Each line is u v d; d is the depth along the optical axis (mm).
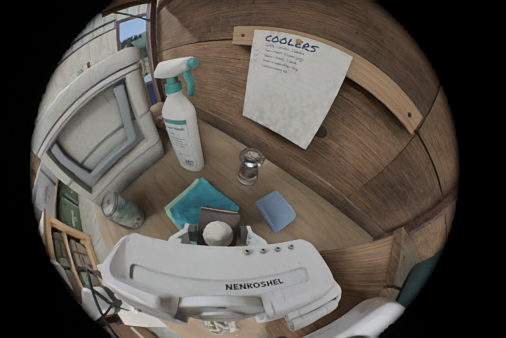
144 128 245
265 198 306
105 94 111
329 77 140
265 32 136
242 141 455
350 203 293
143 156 290
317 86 165
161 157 358
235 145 435
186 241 122
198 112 509
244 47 206
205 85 371
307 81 171
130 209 193
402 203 141
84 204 682
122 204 169
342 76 123
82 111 75
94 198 167
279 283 65
